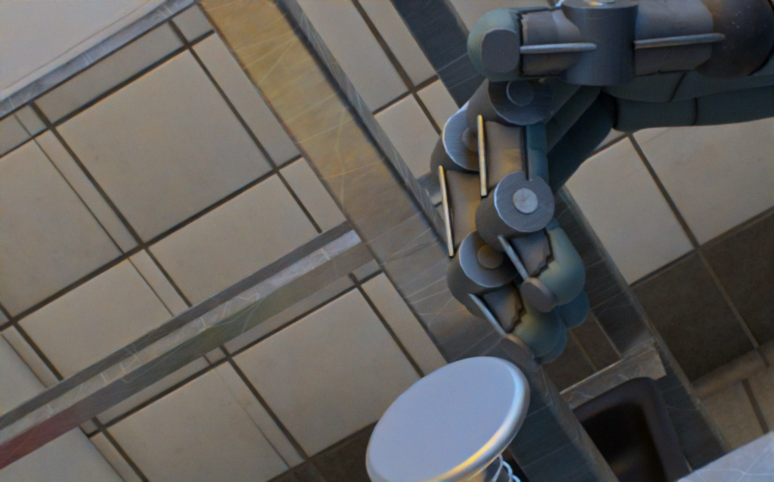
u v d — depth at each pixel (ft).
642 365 3.965
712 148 6.560
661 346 3.973
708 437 4.083
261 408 6.908
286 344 6.792
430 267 2.395
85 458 6.800
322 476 7.073
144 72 6.274
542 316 1.825
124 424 6.894
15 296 6.617
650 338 3.957
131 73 6.265
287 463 7.028
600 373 3.979
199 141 6.397
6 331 6.679
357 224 2.359
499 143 1.800
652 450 3.905
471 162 1.865
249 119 6.375
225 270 6.635
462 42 3.618
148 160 6.415
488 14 1.745
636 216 6.658
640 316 3.932
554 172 2.055
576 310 1.977
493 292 1.839
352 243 2.523
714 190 6.637
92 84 6.272
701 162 6.582
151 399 6.860
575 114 2.009
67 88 6.272
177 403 6.871
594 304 3.909
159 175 6.444
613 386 3.964
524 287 1.783
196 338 2.513
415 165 6.501
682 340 6.912
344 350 6.822
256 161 6.447
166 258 6.596
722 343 6.931
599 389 3.980
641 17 1.771
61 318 6.672
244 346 6.788
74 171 6.414
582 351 6.906
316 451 7.012
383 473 1.604
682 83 2.032
